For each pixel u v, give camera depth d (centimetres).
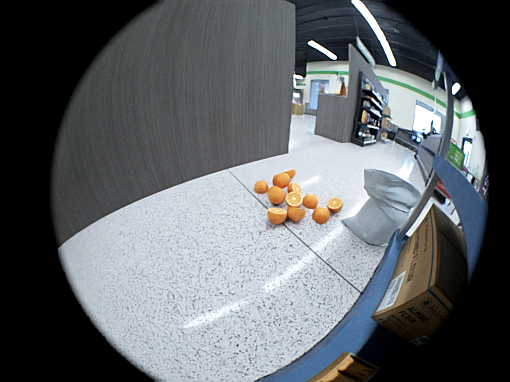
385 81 391.8
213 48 56.5
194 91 70.2
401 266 25.2
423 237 20.8
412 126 385.0
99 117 28.4
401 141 448.9
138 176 71.6
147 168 74.6
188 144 88.4
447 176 10.4
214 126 94.0
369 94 190.1
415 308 7.9
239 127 106.9
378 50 292.0
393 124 480.5
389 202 45.2
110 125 39.4
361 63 148.7
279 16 53.7
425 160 145.3
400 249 34.8
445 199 83.4
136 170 68.8
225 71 73.6
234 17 42.1
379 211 49.9
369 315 19.4
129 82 34.2
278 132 133.4
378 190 47.6
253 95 97.8
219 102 85.9
